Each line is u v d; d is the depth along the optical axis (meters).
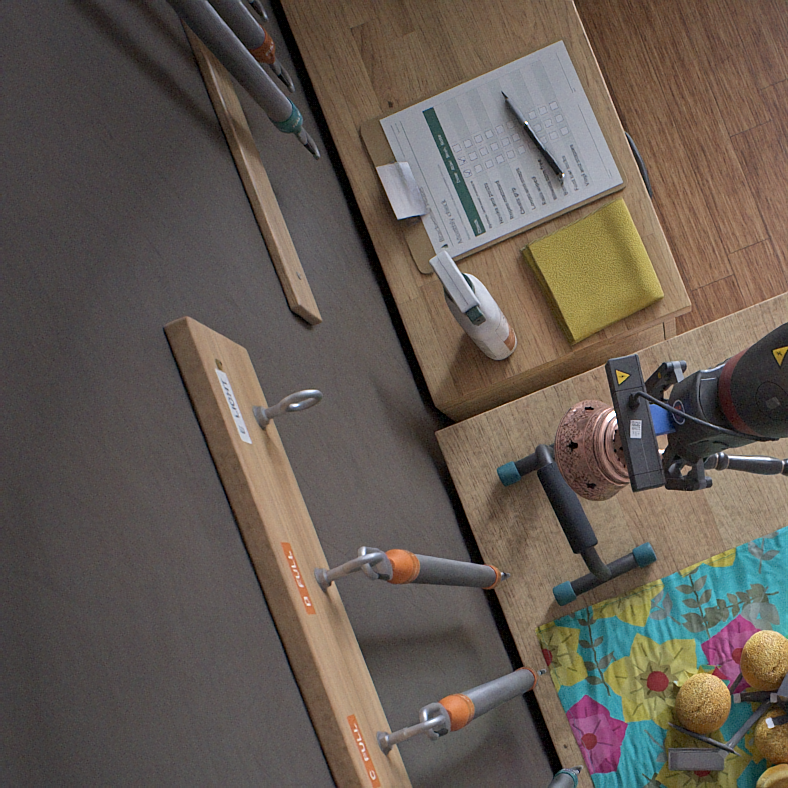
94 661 0.467
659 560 1.386
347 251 1.368
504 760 1.152
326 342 1.083
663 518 1.388
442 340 1.474
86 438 0.534
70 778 0.420
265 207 1.000
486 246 1.474
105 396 0.570
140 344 0.639
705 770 1.364
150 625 0.526
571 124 1.477
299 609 0.677
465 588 1.293
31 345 0.516
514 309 1.475
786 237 2.283
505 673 1.335
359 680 0.736
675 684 1.377
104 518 0.521
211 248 0.838
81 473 0.516
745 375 0.928
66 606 0.462
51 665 0.436
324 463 0.917
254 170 1.012
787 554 1.385
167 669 0.526
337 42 1.485
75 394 0.540
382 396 1.245
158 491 0.589
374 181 1.480
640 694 1.381
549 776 1.361
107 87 0.748
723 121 2.290
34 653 0.428
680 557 1.386
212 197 0.891
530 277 1.476
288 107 1.044
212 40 0.899
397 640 0.930
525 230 1.475
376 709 0.747
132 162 0.741
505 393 1.546
